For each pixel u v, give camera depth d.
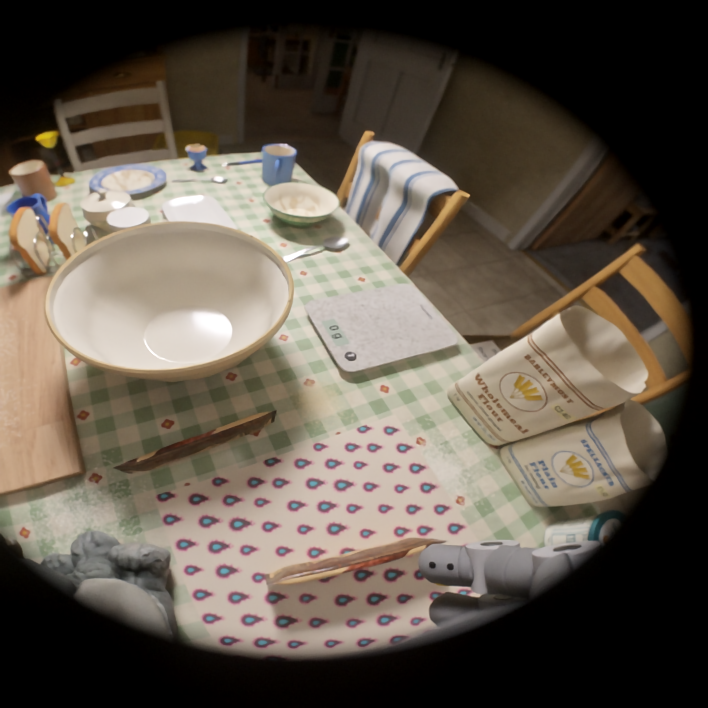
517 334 0.985
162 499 0.362
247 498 0.376
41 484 0.345
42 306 0.487
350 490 0.395
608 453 0.292
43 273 0.530
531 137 1.681
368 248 0.699
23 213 0.474
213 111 2.280
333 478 0.402
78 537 0.305
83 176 0.763
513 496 0.412
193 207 0.707
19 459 0.350
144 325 0.495
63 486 0.356
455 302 1.706
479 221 2.245
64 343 0.321
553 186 1.703
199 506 0.363
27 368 0.422
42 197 0.577
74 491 0.355
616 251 2.375
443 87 1.801
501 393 0.395
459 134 2.106
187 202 0.715
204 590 0.310
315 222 0.680
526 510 0.401
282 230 0.702
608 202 1.901
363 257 0.678
